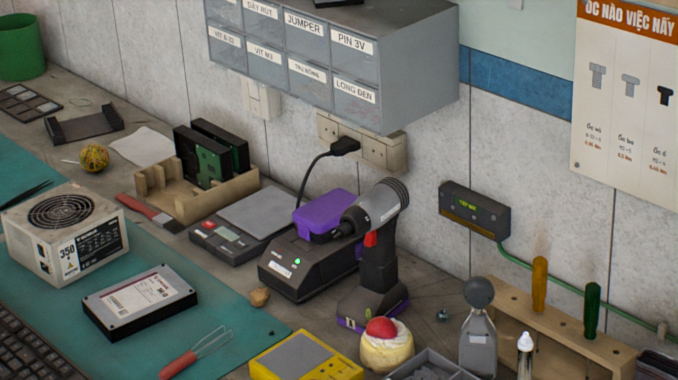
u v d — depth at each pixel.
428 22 1.440
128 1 2.179
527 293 1.488
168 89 2.177
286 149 1.923
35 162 2.085
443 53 1.482
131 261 1.756
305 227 1.645
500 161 1.518
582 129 1.379
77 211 1.751
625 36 1.279
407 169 1.682
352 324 1.558
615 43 1.293
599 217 1.413
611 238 1.411
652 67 1.265
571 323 1.424
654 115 1.286
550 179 1.456
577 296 1.493
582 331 1.407
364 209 1.498
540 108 1.426
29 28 2.415
